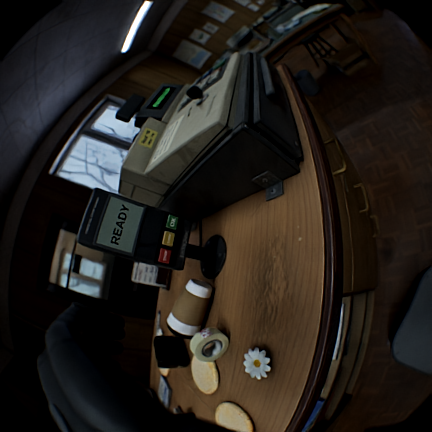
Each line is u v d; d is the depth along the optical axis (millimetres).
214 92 223
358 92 897
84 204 1600
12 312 646
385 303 542
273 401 115
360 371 450
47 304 1053
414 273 446
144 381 1313
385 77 594
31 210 1144
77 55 805
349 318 283
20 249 972
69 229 1441
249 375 162
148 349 1597
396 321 437
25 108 589
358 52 654
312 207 183
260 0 1156
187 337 251
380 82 662
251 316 205
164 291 515
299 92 263
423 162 456
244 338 198
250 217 276
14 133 609
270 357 154
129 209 214
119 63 2018
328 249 152
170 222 240
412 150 525
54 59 500
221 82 228
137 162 287
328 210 165
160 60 2733
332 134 476
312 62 1482
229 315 239
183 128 237
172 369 321
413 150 518
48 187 1321
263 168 219
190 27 2038
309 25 596
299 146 204
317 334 126
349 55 739
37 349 705
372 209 775
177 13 1590
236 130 170
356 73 884
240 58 282
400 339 279
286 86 293
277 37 859
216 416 145
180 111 314
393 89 561
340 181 332
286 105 234
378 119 752
